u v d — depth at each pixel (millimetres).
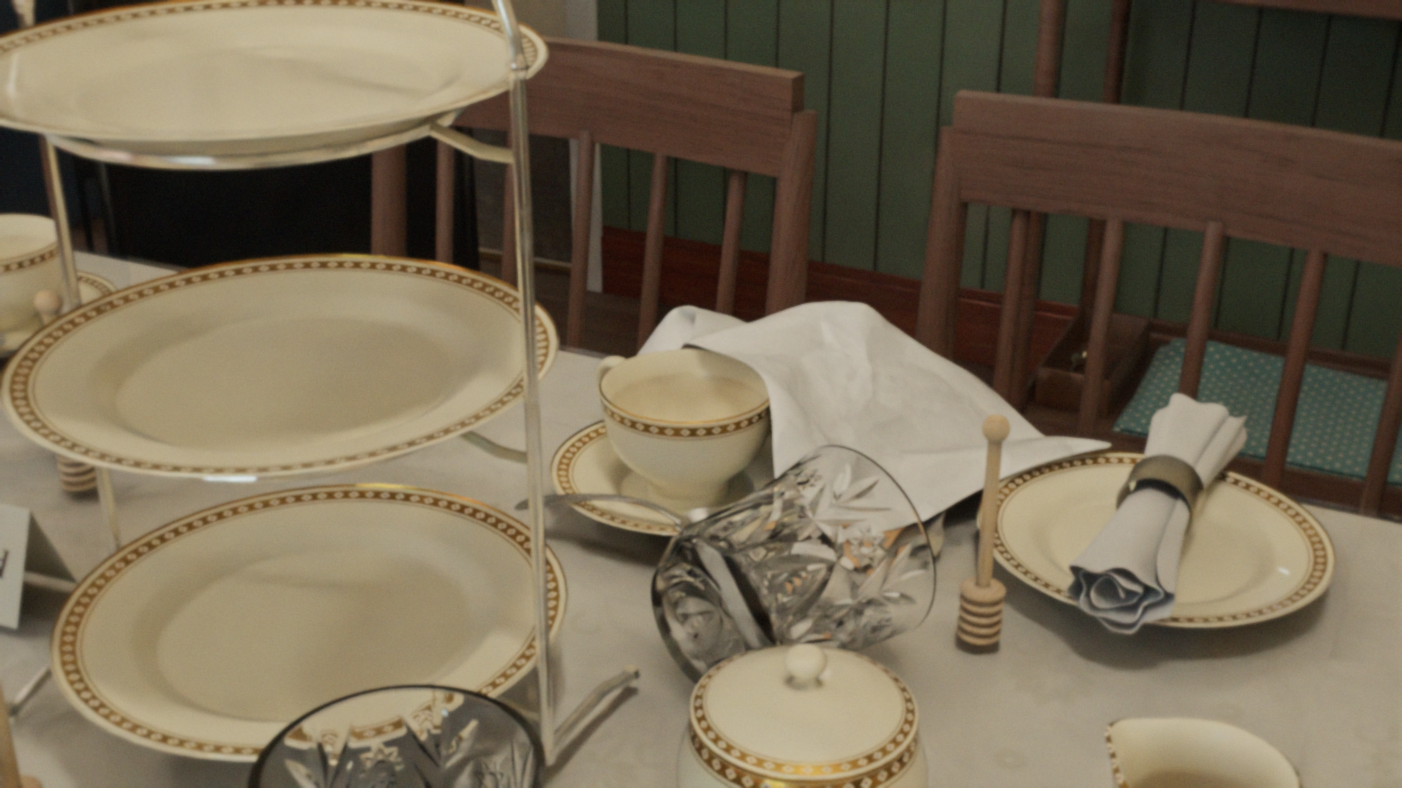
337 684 667
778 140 1234
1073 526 845
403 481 916
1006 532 823
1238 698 734
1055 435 2369
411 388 647
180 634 699
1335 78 2485
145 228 2242
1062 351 2549
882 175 2870
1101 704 730
